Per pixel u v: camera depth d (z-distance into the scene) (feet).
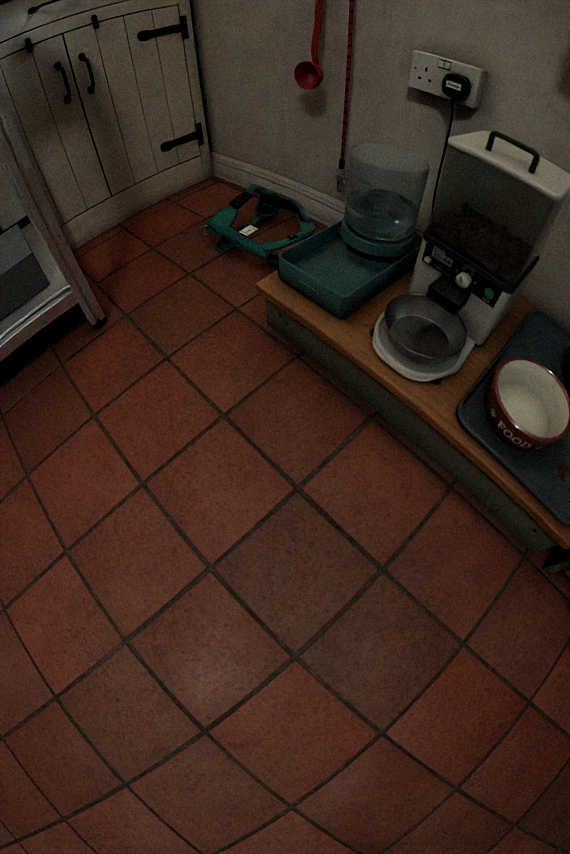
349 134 2.313
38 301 2.223
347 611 1.771
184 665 1.647
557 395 1.652
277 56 2.044
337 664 1.643
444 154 1.804
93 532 1.976
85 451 2.215
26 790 1.147
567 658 1.507
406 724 1.460
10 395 2.448
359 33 1.503
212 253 3.067
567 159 1.295
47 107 1.932
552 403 1.694
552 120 1.185
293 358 2.500
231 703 1.554
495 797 1.148
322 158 2.694
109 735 1.426
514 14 0.791
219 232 2.918
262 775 1.355
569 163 1.303
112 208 3.259
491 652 1.600
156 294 2.853
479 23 0.978
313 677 1.616
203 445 2.219
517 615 1.679
